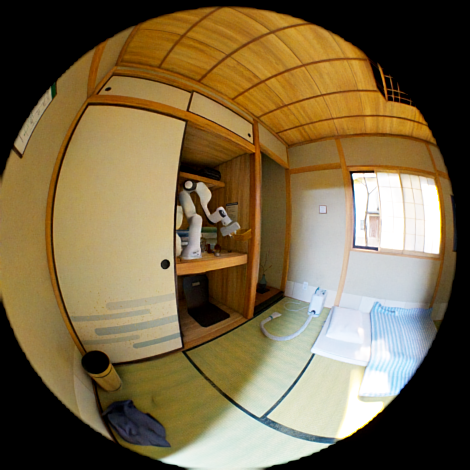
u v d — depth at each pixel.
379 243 1.082
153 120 0.693
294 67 0.472
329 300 1.558
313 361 0.742
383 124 0.528
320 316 1.402
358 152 1.118
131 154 0.659
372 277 1.108
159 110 0.687
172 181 0.871
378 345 0.457
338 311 1.128
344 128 1.058
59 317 0.330
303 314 1.522
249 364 0.842
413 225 0.624
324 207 1.631
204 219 2.132
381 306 0.883
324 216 1.656
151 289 0.825
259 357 0.915
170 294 0.916
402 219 0.787
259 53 0.405
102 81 0.269
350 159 1.241
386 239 1.009
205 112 0.950
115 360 0.579
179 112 0.790
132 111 0.571
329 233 1.611
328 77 0.424
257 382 0.648
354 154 1.174
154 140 0.737
